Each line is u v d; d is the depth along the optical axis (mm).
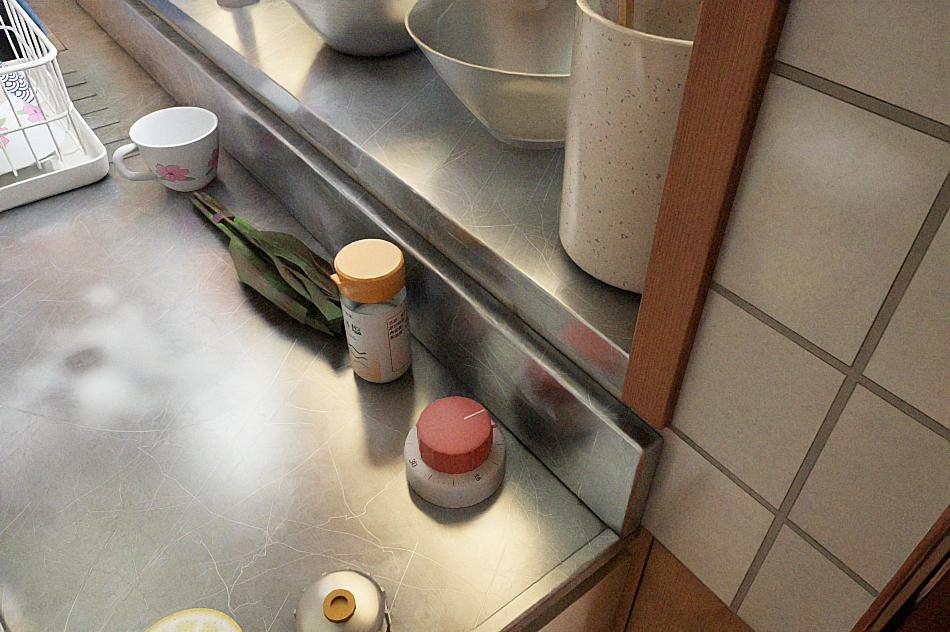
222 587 425
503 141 556
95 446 501
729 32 253
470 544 446
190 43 804
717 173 282
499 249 455
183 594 421
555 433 457
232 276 639
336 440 505
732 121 267
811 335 288
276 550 442
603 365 408
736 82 259
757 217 286
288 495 472
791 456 325
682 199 303
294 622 409
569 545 445
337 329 568
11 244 674
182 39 808
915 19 211
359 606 396
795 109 254
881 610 498
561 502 468
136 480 480
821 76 241
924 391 259
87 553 441
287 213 712
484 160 536
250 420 518
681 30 422
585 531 453
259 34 716
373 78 641
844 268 264
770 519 354
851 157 244
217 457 494
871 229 249
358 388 541
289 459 493
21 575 430
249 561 437
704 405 358
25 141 730
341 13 610
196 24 745
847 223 256
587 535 451
